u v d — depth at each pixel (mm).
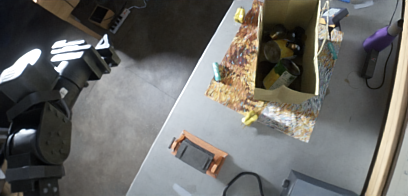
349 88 723
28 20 1902
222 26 861
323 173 587
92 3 1988
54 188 182
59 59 315
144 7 1948
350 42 810
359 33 827
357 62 769
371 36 745
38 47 1743
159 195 557
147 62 1684
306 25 748
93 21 1755
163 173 594
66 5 1206
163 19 1880
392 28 628
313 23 614
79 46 342
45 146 193
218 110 702
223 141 650
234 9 898
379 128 645
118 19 1855
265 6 662
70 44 342
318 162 606
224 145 644
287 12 654
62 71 294
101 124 1421
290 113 690
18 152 178
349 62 771
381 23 844
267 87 665
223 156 620
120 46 1755
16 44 1755
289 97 525
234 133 663
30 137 190
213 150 629
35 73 229
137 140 1376
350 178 572
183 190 568
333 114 682
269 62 782
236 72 767
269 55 715
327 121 671
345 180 570
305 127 664
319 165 601
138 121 1447
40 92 223
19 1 2039
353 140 633
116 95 1542
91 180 1200
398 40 839
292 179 525
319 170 593
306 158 615
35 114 219
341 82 736
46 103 225
